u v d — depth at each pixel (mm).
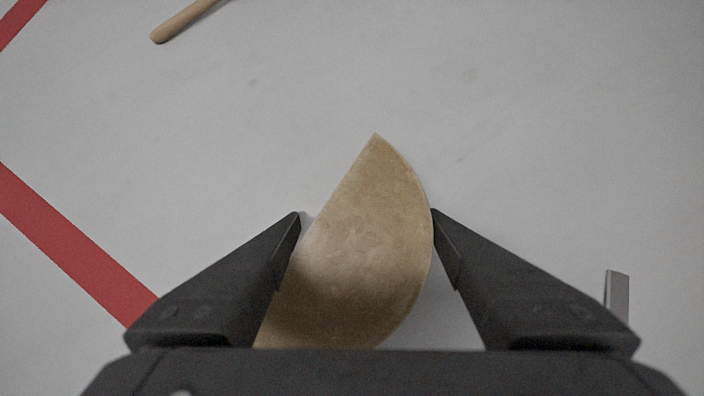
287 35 185
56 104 188
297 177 163
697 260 137
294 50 182
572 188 149
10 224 171
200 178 168
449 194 154
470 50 172
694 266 136
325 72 176
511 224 147
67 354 152
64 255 164
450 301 142
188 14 184
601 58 163
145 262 159
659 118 153
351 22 183
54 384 149
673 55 160
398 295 119
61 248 165
